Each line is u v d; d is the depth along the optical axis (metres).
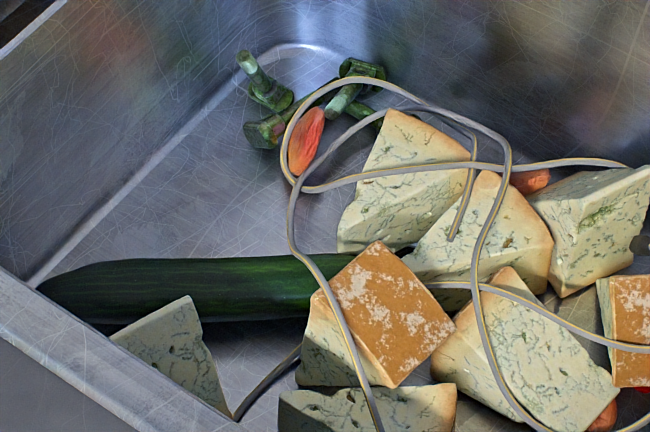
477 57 1.028
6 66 0.890
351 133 1.055
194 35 1.034
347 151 1.062
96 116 0.985
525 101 1.027
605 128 0.998
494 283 0.926
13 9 0.900
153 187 1.045
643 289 0.906
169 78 1.033
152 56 1.005
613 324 0.911
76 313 0.964
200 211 1.034
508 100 1.036
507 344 0.918
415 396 0.898
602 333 0.983
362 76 1.064
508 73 1.020
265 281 0.961
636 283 0.906
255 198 1.040
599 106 0.989
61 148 0.970
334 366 0.914
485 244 0.954
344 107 1.043
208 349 0.907
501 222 0.962
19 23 0.894
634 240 0.957
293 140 1.043
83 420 0.755
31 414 0.756
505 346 0.917
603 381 0.933
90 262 1.012
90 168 1.005
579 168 1.036
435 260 0.947
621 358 0.916
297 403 0.896
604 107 0.987
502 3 0.984
